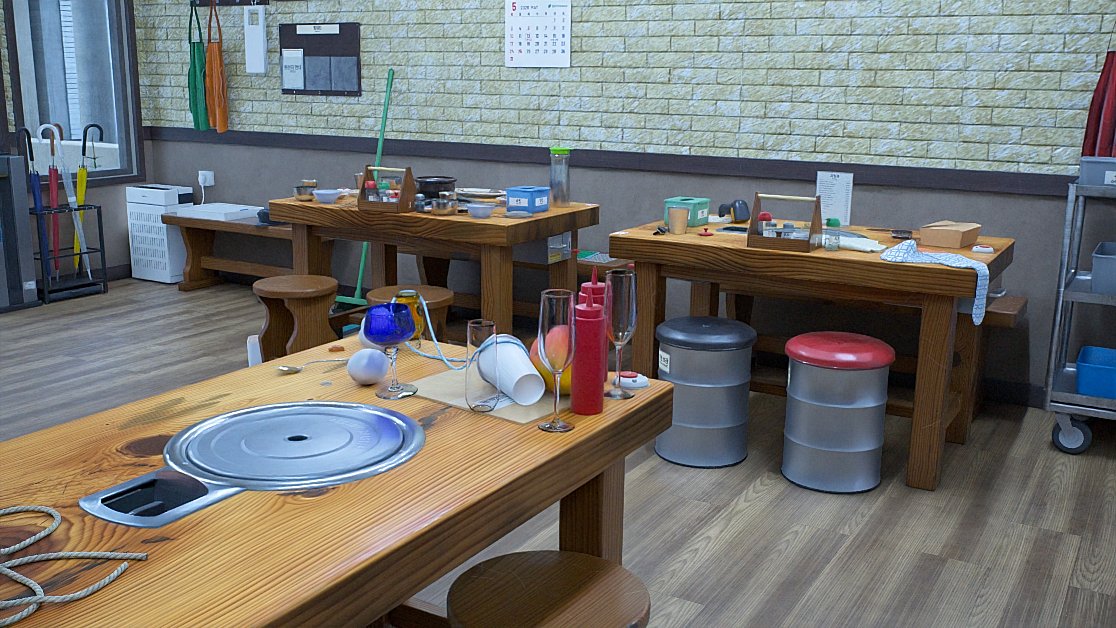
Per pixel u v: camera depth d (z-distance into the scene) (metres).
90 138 9.410
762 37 4.452
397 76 5.468
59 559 1.200
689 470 3.460
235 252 6.327
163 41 6.311
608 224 4.992
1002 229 4.106
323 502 1.366
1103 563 2.833
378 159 5.456
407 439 1.598
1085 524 3.078
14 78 5.699
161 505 1.373
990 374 4.228
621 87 4.827
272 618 1.087
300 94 5.815
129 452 1.535
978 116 4.075
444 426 1.663
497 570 1.796
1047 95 3.939
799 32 4.367
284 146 5.937
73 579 1.154
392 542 1.254
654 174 4.822
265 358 4.244
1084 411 3.571
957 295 3.099
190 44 6.127
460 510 1.362
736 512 3.134
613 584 1.752
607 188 4.960
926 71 4.147
